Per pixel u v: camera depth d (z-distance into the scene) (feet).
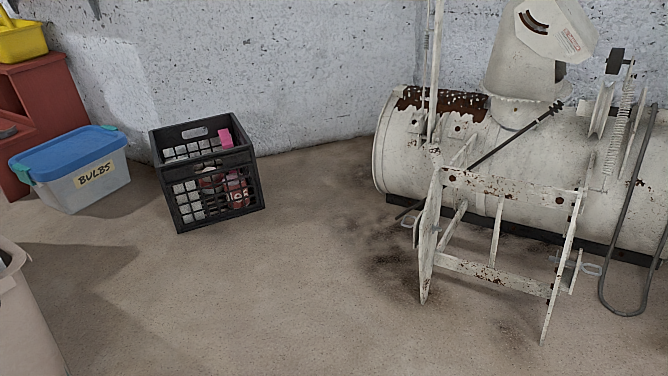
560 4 3.644
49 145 6.094
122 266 4.985
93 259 5.125
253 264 4.845
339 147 6.923
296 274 4.666
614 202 3.967
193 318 4.279
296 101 6.552
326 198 5.789
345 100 6.775
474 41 6.216
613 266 4.432
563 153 4.124
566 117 4.291
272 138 6.727
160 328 4.209
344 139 7.109
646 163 3.845
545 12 3.677
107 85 6.349
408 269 4.603
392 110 4.928
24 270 5.059
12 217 5.976
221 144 5.942
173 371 3.811
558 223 4.375
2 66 5.952
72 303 4.572
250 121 6.517
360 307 4.232
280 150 6.880
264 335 4.047
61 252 5.277
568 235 3.146
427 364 3.680
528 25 3.784
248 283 4.611
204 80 6.036
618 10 5.203
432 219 3.807
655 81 5.386
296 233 5.234
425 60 4.163
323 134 6.948
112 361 3.946
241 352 3.915
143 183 6.459
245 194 5.642
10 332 3.120
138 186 6.399
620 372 3.507
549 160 4.167
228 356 3.891
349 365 3.726
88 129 6.455
